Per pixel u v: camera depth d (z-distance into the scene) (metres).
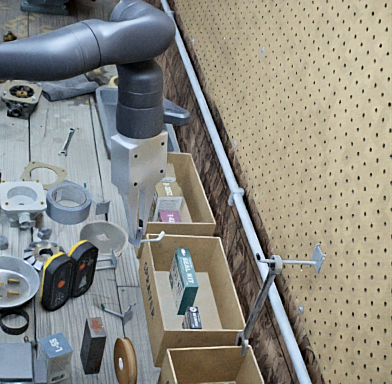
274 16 1.389
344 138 1.093
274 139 1.362
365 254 1.015
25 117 2.049
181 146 2.105
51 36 0.958
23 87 2.082
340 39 1.119
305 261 1.157
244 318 1.539
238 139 1.556
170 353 1.358
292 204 1.269
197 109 1.964
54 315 1.506
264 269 1.385
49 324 1.483
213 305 1.625
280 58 1.351
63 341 1.349
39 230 1.679
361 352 1.008
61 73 0.968
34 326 1.472
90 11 2.724
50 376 1.348
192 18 1.963
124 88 1.080
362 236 1.026
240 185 1.606
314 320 1.160
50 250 1.638
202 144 1.903
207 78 1.799
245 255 1.553
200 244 1.645
